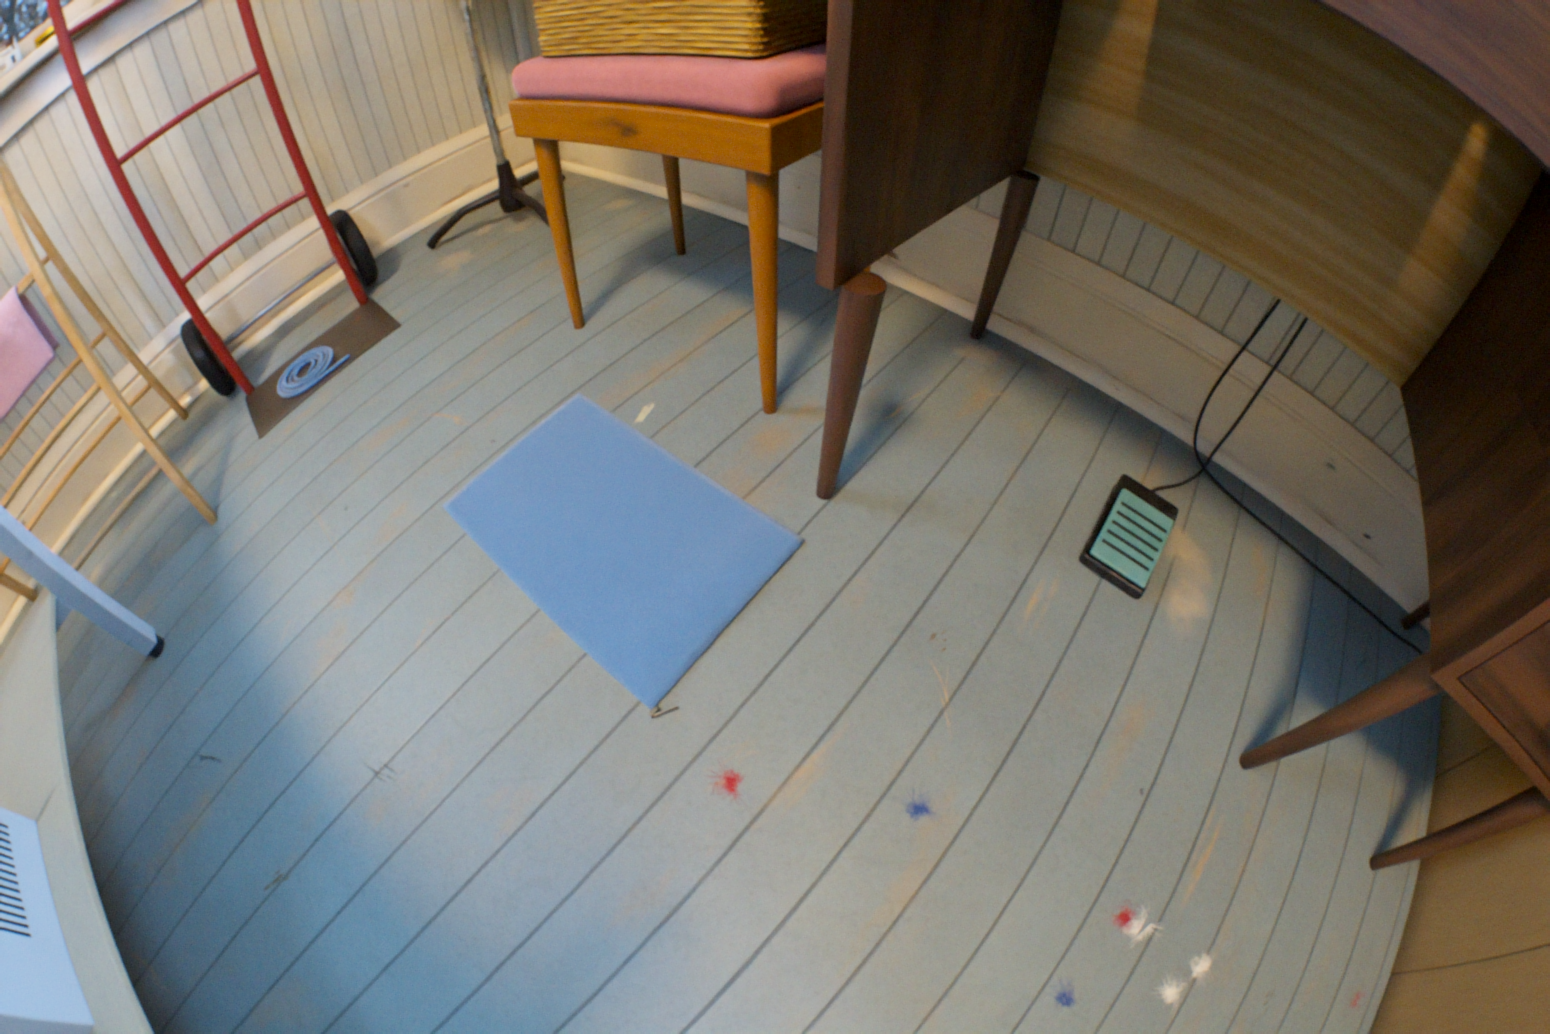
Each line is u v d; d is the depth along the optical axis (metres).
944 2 0.317
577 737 0.537
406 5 0.758
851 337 0.492
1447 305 0.353
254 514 0.675
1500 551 0.220
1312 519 0.693
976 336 0.888
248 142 0.676
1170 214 0.565
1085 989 0.397
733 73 0.426
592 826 0.489
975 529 0.687
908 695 0.573
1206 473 0.746
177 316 0.736
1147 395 0.800
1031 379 0.845
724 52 0.437
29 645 0.279
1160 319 0.703
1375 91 0.280
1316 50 0.300
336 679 0.547
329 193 0.920
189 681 0.513
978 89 0.437
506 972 0.398
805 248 1.037
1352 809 0.460
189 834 0.399
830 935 0.441
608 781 0.515
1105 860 0.470
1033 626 0.616
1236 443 0.734
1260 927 0.403
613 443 0.750
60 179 0.322
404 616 0.599
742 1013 0.397
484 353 0.864
